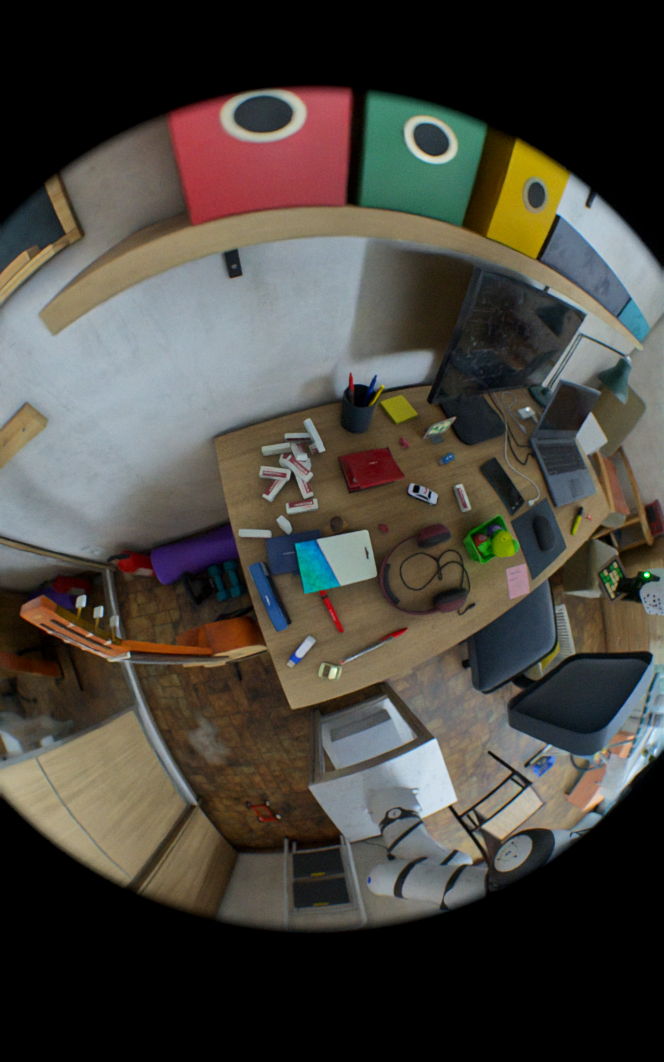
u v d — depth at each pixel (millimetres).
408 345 510
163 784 635
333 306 372
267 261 256
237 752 898
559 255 69
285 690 423
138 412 436
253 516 535
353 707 895
